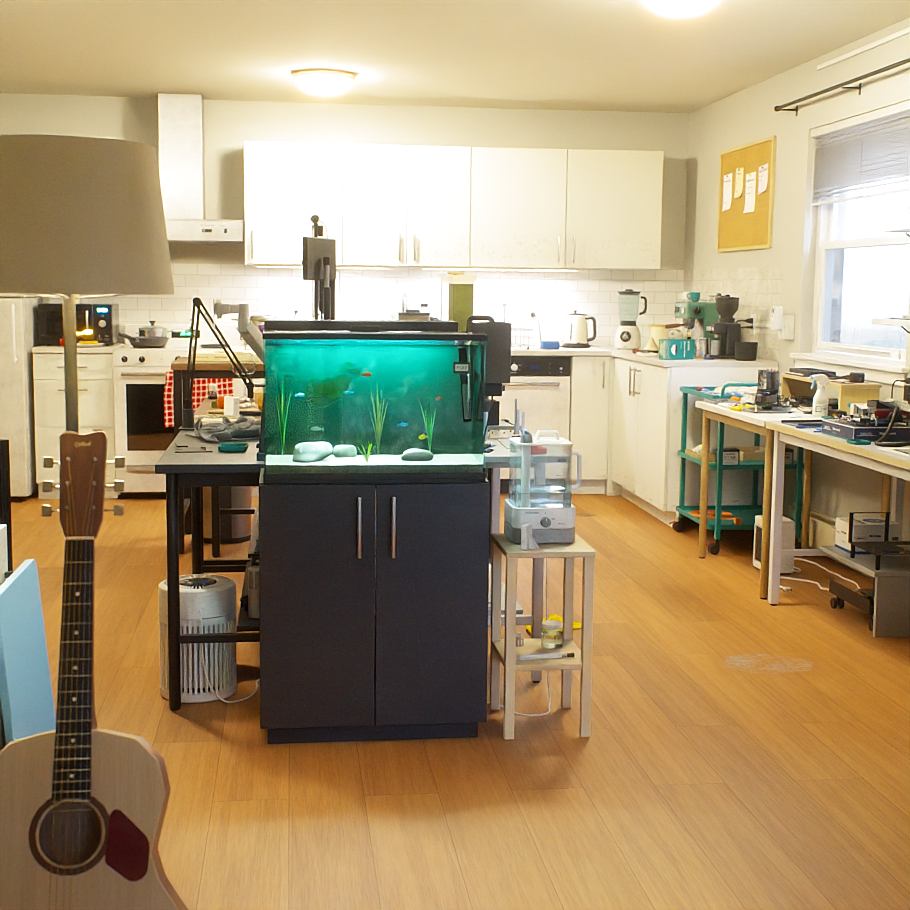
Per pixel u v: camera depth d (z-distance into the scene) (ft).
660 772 11.747
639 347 27.608
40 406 25.843
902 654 15.677
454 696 12.352
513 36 20.188
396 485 12.043
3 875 6.647
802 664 15.200
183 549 20.984
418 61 22.504
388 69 23.364
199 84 25.400
